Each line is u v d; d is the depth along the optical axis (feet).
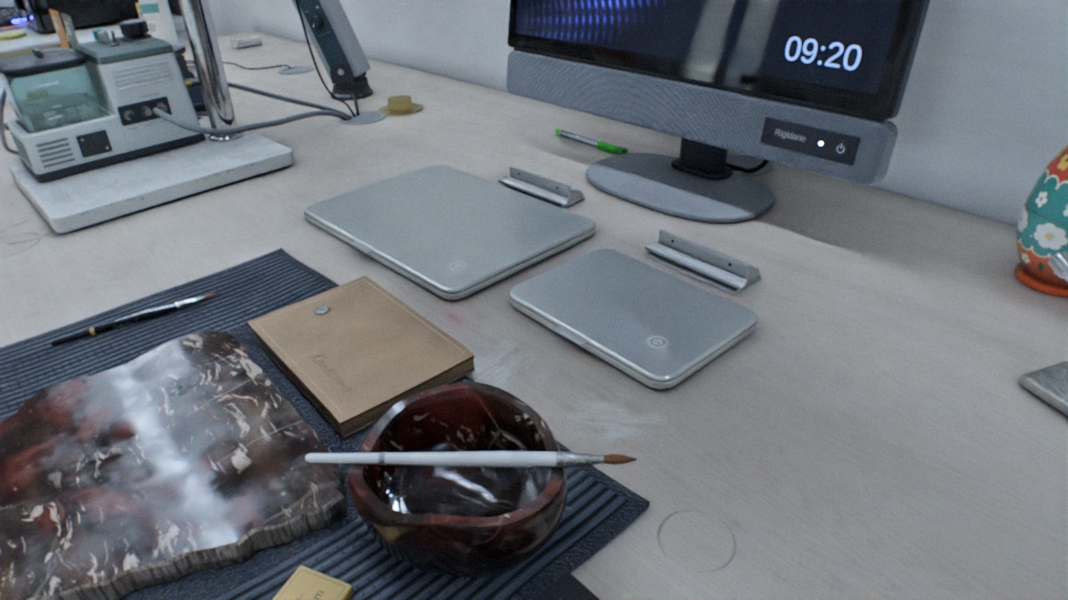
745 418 1.530
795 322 1.863
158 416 1.477
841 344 1.766
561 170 2.943
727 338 1.732
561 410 1.575
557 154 3.126
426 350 1.671
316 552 1.230
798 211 2.505
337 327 1.773
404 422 1.256
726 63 2.190
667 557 1.215
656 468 1.406
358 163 3.104
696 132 2.345
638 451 1.451
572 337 1.760
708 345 1.706
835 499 1.316
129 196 2.633
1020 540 1.210
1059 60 2.088
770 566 1.189
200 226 2.547
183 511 1.240
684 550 1.226
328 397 1.525
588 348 1.756
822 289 2.012
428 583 1.169
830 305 1.934
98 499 1.268
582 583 1.174
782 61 2.050
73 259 2.339
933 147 2.479
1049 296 1.940
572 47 2.657
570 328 1.794
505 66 4.105
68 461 1.358
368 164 3.087
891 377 1.640
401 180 2.773
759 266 2.146
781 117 2.105
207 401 1.519
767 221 2.436
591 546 1.221
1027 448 1.412
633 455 1.441
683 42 2.288
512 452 1.156
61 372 1.733
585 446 1.469
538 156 3.110
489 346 1.807
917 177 2.563
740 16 2.114
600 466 1.416
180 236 2.475
